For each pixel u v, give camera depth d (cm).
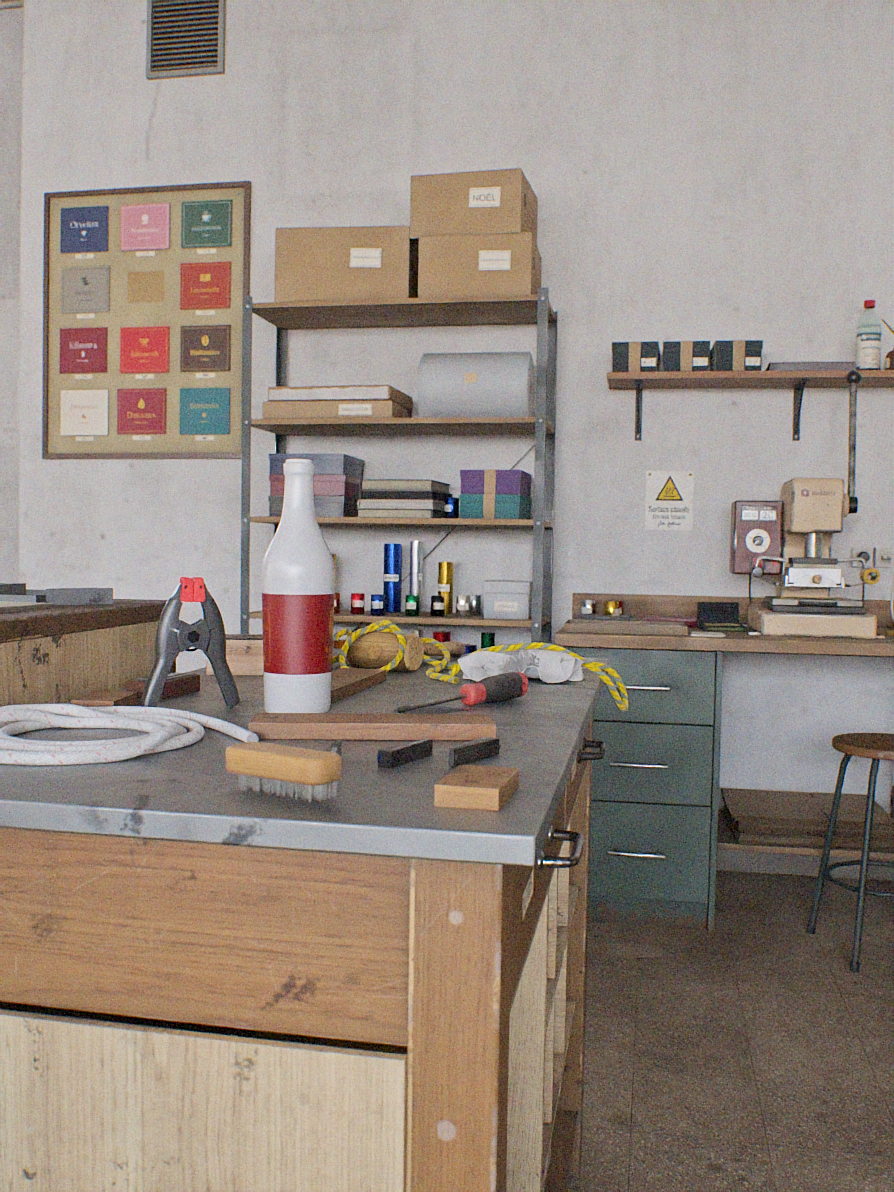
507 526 364.6
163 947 80.2
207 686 142.5
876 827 316.2
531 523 339.1
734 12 355.7
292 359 389.0
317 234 348.8
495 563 378.6
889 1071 224.8
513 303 340.5
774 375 337.4
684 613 364.0
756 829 321.9
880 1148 195.0
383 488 352.9
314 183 384.7
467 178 340.5
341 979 77.7
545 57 367.8
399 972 76.9
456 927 74.4
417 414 381.5
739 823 323.0
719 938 303.0
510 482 345.2
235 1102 77.4
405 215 379.2
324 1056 76.0
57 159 402.7
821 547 318.9
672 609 364.7
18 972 82.6
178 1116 78.3
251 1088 77.2
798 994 264.6
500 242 339.1
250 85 387.5
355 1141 75.9
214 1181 78.0
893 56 347.1
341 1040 106.1
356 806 78.3
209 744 101.4
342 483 355.3
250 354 353.2
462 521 343.1
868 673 357.2
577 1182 183.9
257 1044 77.0
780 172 355.3
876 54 348.1
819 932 308.5
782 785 363.8
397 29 376.8
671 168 361.8
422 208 344.6
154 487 401.0
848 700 358.7
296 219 386.5
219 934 79.3
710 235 360.4
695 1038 240.0
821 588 333.9
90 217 399.3
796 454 358.4
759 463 360.7
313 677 118.8
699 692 303.0
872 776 282.3
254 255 390.0
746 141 356.9
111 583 405.8
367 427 358.8
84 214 399.7
